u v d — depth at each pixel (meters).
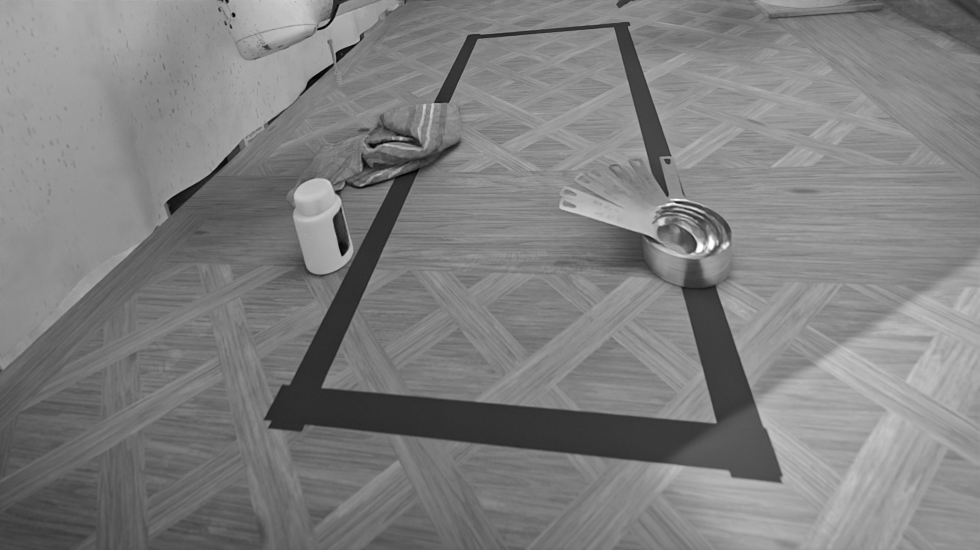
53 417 0.502
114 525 0.404
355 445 0.433
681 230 0.563
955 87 0.809
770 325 0.478
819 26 1.118
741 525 0.345
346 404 0.468
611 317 0.512
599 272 0.568
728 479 0.371
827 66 0.940
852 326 0.465
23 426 0.498
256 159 0.938
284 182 0.848
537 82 1.068
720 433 0.399
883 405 0.401
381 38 1.535
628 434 0.409
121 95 0.777
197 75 0.917
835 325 0.468
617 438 0.407
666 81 0.982
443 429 0.434
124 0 0.791
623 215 0.578
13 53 0.632
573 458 0.399
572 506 0.370
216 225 0.763
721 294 0.518
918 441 0.375
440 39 1.439
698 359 0.458
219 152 0.949
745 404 0.416
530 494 0.381
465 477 0.398
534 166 0.781
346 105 1.106
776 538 0.336
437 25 1.574
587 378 0.457
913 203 0.593
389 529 0.373
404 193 0.766
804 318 0.479
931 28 2.628
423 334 0.527
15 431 0.494
